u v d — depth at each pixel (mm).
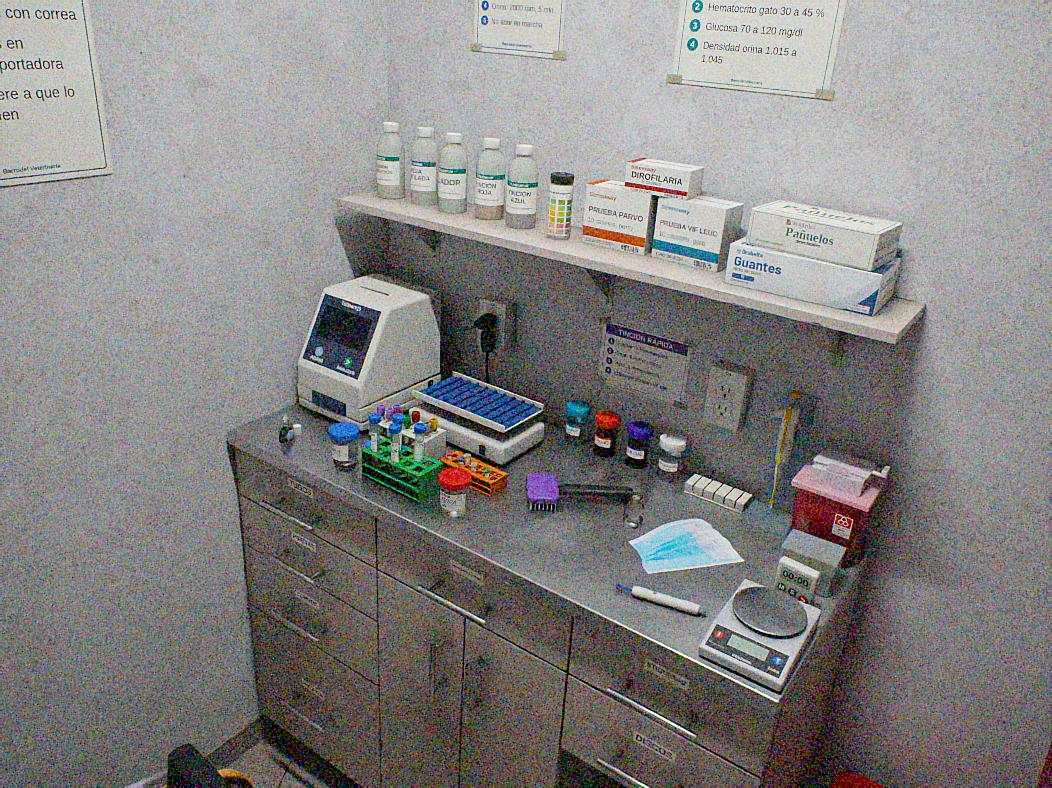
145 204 1470
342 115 1776
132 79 1389
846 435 1489
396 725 1742
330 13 1676
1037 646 1408
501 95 1691
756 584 1322
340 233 1867
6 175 1272
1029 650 1418
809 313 1266
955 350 1340
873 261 1239
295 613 1841
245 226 1655
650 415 1719
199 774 1263
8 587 1465
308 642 1848
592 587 1345
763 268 1334
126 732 1773
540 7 1579
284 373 1850
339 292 1797
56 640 1573
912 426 1416
